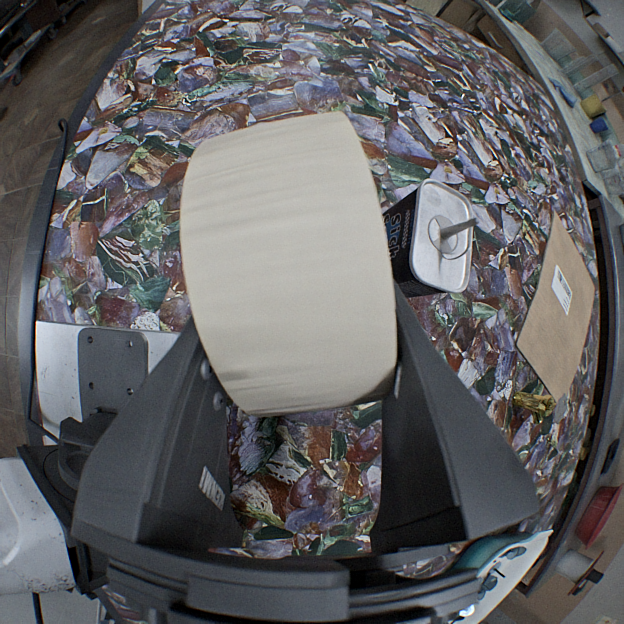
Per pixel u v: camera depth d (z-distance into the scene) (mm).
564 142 415
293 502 249
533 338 325
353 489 264
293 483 250
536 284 336
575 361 358
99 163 213
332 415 261
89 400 193
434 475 53
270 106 255
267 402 86
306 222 63
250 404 86
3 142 741
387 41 299
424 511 56
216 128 242
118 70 211
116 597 182
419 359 68
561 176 386
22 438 806
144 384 62
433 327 288
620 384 484
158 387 61
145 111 224
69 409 195
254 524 239
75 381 198
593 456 483
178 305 233
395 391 83
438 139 303
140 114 223
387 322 68
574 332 358
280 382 78
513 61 602
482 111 333
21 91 721
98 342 198
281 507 246
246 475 241
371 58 289
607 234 498
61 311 204
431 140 300
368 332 69
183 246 66
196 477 67
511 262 322
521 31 545
